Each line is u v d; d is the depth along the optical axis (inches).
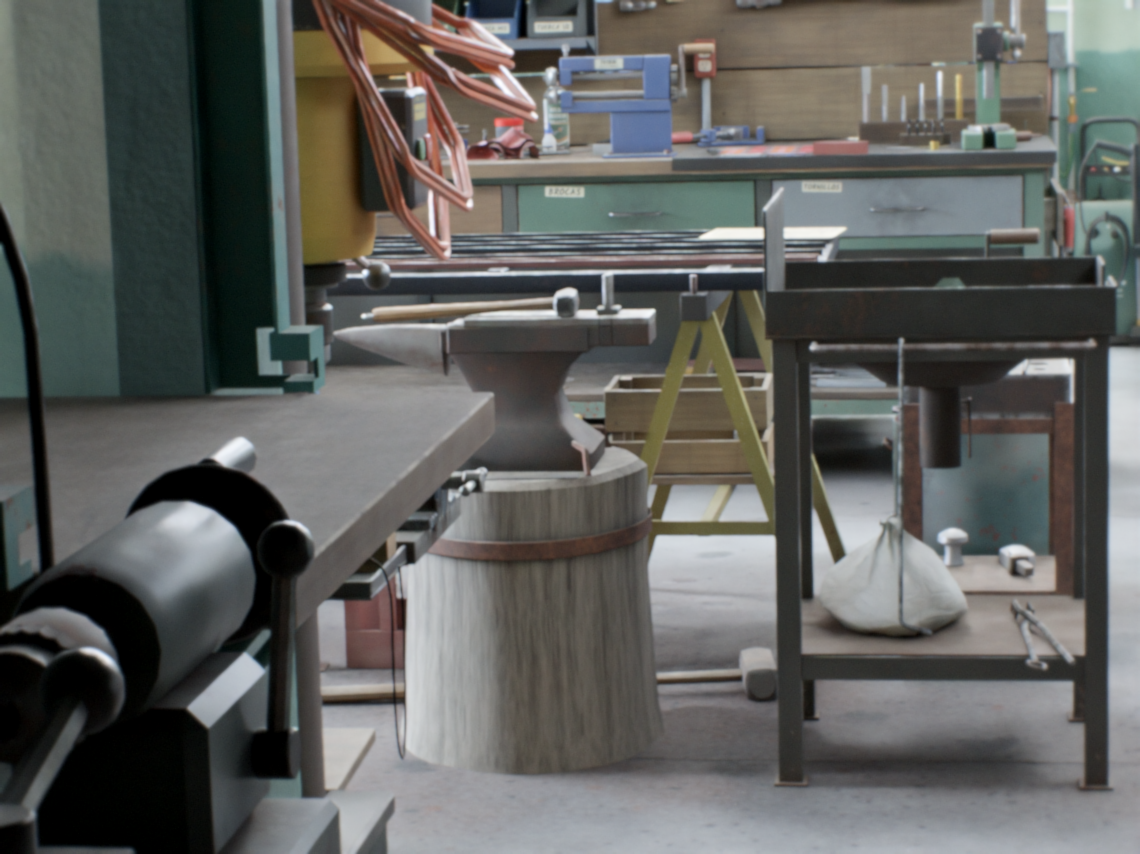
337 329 315.46
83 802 41.62
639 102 282.78
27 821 26.64
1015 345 170.45
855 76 301.67
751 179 301.44
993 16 276.19
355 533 69.11
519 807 176.40
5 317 97.16
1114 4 392.23
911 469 203.91
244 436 82.56
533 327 186.37
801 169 277.66
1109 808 172.51
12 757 37.32
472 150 287.18
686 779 181.55
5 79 95.76
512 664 183.28
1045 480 222.70
